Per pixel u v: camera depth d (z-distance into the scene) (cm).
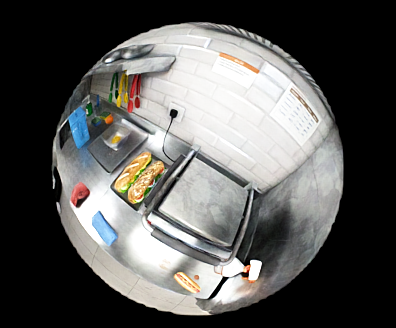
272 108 37.1
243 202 45.4
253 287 21.9
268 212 51.9
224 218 39.5
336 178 14.9
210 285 37.2
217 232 36.0
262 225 49.9
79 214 33.2
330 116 16.5
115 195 48.6
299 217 29.7
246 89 37.2
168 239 28.8
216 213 39.7
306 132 33.6
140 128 75.4
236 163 64.5
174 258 42.7
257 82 32.7
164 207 35.4
